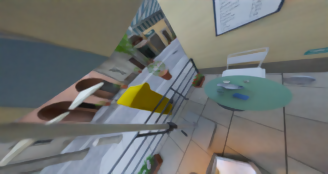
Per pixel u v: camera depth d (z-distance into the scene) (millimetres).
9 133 143
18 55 380
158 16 2251
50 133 176
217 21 778
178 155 1056
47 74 548
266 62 965
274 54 844
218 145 891
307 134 628
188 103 1570
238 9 640
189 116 1317
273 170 610
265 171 626
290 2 515
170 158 1088
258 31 721
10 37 306
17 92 489
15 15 280
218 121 1052
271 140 708
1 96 444
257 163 671
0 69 367
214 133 989
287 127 705
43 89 608
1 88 418
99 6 382
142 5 1508
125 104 1038
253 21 667
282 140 675
